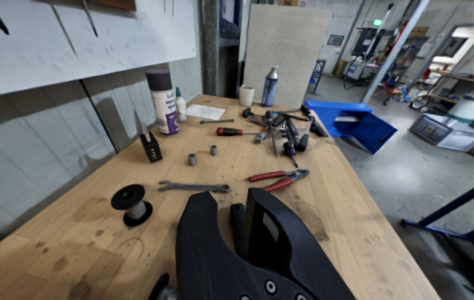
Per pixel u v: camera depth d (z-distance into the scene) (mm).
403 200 1394
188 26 629
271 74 721
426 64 5198
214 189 340
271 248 103
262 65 1307
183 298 56
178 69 907
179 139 499
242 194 342
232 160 435
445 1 5983
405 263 255
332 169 439
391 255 264
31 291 194
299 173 395
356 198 359
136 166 385
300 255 74
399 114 3423
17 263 215
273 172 388
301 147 474
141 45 410
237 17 1744
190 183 355
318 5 6639
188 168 395
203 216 95
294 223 93
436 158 2031
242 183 368
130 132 630
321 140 571
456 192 1535
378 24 6657
